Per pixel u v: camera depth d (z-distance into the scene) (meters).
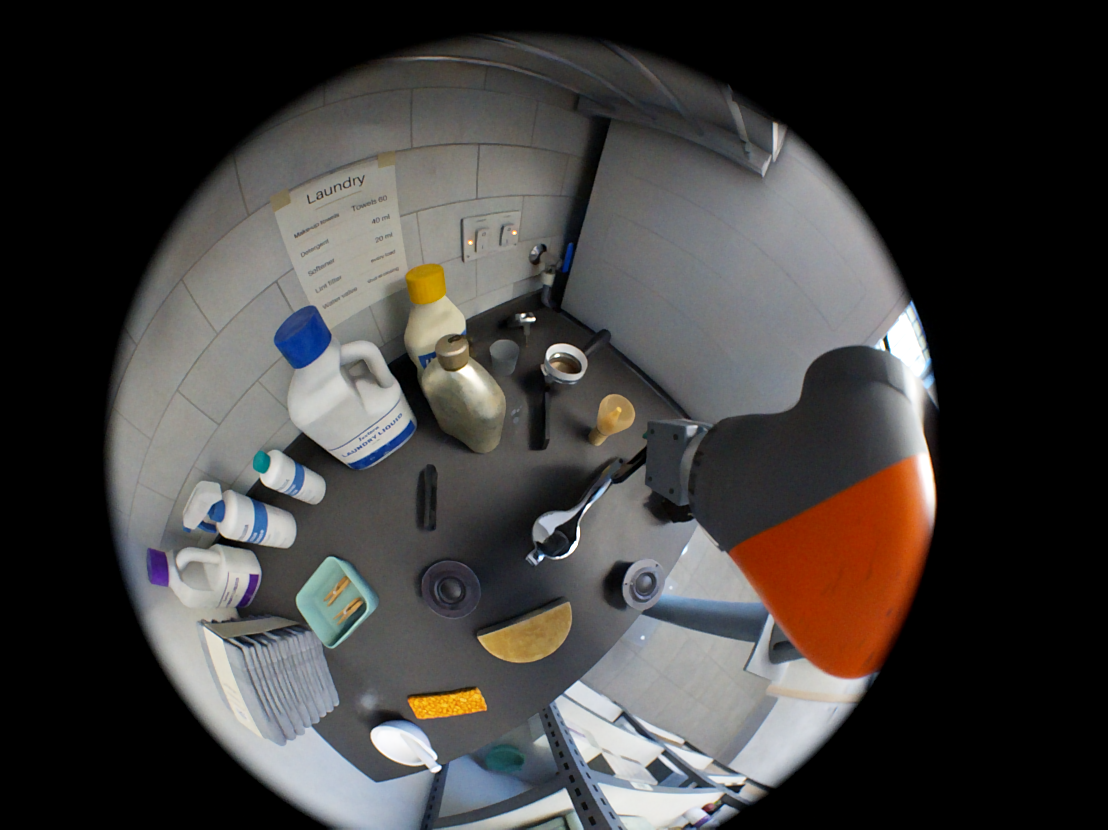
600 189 0.258
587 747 0.332
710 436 0.144
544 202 0.298
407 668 0.250
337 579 0.286
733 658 0.910
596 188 0.260
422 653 0.266
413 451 0.388
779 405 0.270
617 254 0.350
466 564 0.331
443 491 0.369
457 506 0.363
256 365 0.177
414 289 0.232
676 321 0.362
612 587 0.335
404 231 0.214
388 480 0.364
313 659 0.193
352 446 0.294
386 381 0.294
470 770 0.283
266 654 0.111
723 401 0.378
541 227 0.353
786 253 0.113
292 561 0.280
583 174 0.263
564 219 0.361
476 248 0.305
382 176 0.122
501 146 0.157
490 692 0.251
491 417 0.296
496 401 0.290
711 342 0.330
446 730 0.206
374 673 0.234
